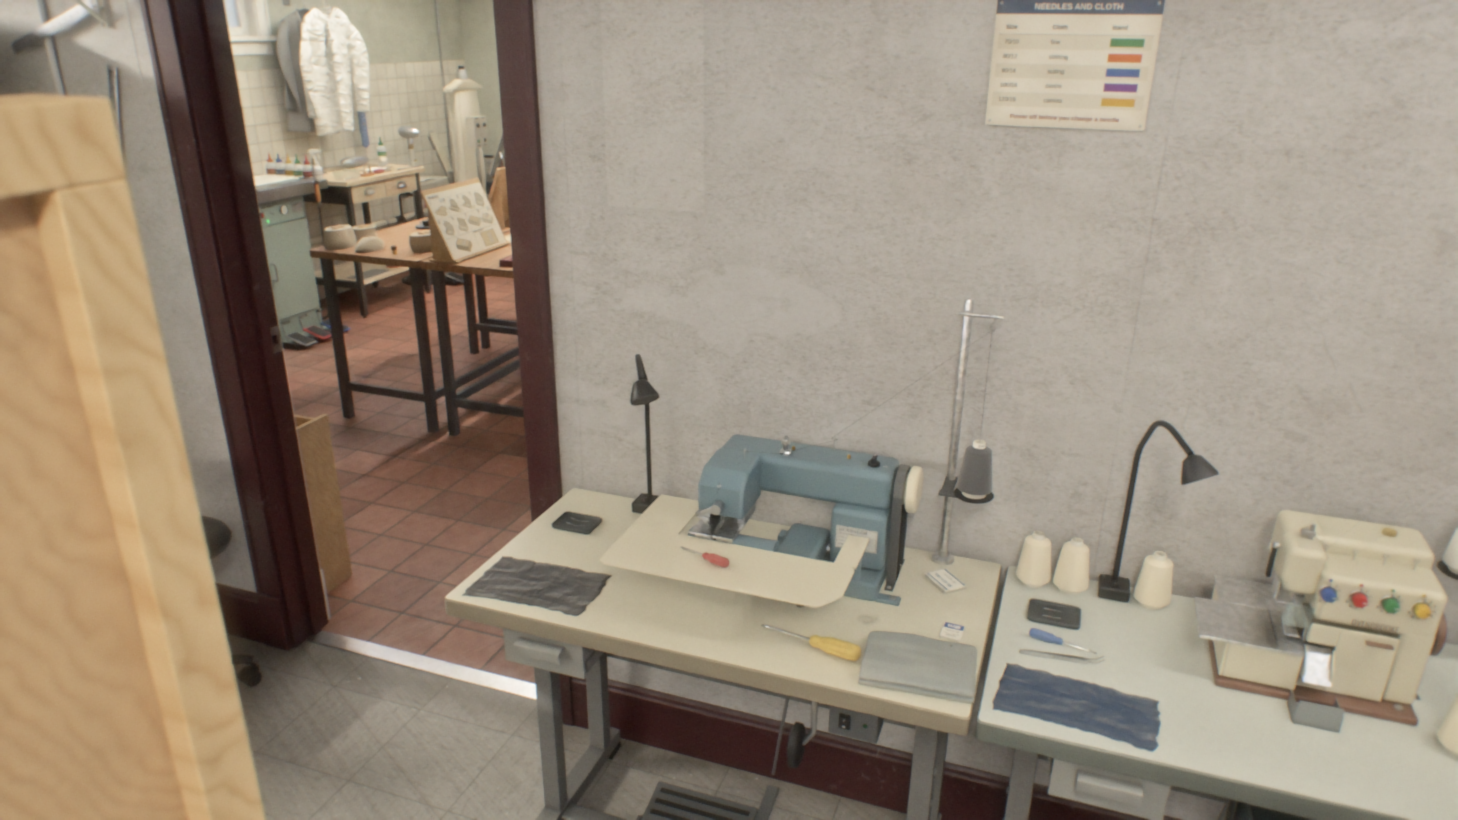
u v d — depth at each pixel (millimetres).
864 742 2448
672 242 2158
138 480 601
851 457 2030
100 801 631
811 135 1971
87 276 553
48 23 2515
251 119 6177
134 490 600
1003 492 2095
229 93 2577
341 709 2819
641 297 2233
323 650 3082
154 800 671
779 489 2046
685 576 1827
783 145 1998
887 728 2413
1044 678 1749
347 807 2468
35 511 564
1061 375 1966
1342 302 1749
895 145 1922
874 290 2038
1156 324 1870
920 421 2104
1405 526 1842
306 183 5928
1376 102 1629
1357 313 1747
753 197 2058
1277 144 1699
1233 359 1844
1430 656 1823
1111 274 1867
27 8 2561
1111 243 1847
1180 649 1837
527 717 2807
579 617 1918
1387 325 1737
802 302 2102
